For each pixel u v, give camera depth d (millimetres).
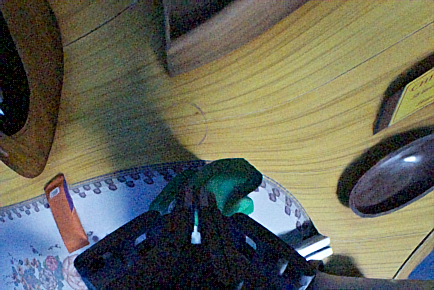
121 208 404
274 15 229
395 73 243
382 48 237
